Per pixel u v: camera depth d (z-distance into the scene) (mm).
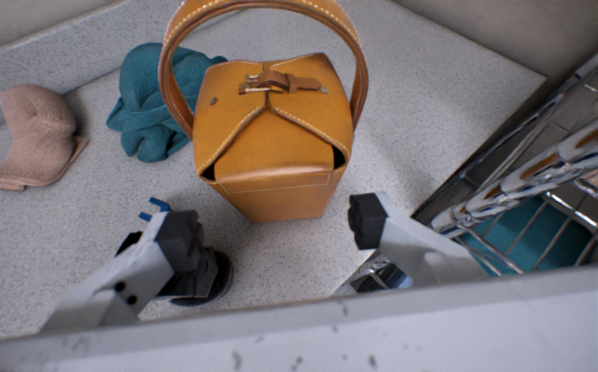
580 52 414
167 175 386
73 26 422
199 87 399
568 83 426
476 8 487
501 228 451
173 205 361
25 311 300
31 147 368
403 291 54
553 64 449
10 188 368
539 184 168
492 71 475
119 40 477
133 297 74
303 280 307
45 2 396
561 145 150
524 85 455
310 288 303
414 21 559
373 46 521
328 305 52
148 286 80
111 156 406
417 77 473
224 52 527
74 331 50
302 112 189
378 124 421
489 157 626
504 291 53
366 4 598
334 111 199
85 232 345
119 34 471
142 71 398
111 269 70
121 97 460
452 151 391
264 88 188
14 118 362
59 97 392
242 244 331
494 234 447
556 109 358
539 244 435
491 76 468
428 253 70
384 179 371
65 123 387
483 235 249
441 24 553
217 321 50
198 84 395
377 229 88
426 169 377
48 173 377
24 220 357
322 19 141
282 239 333
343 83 471
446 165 379
